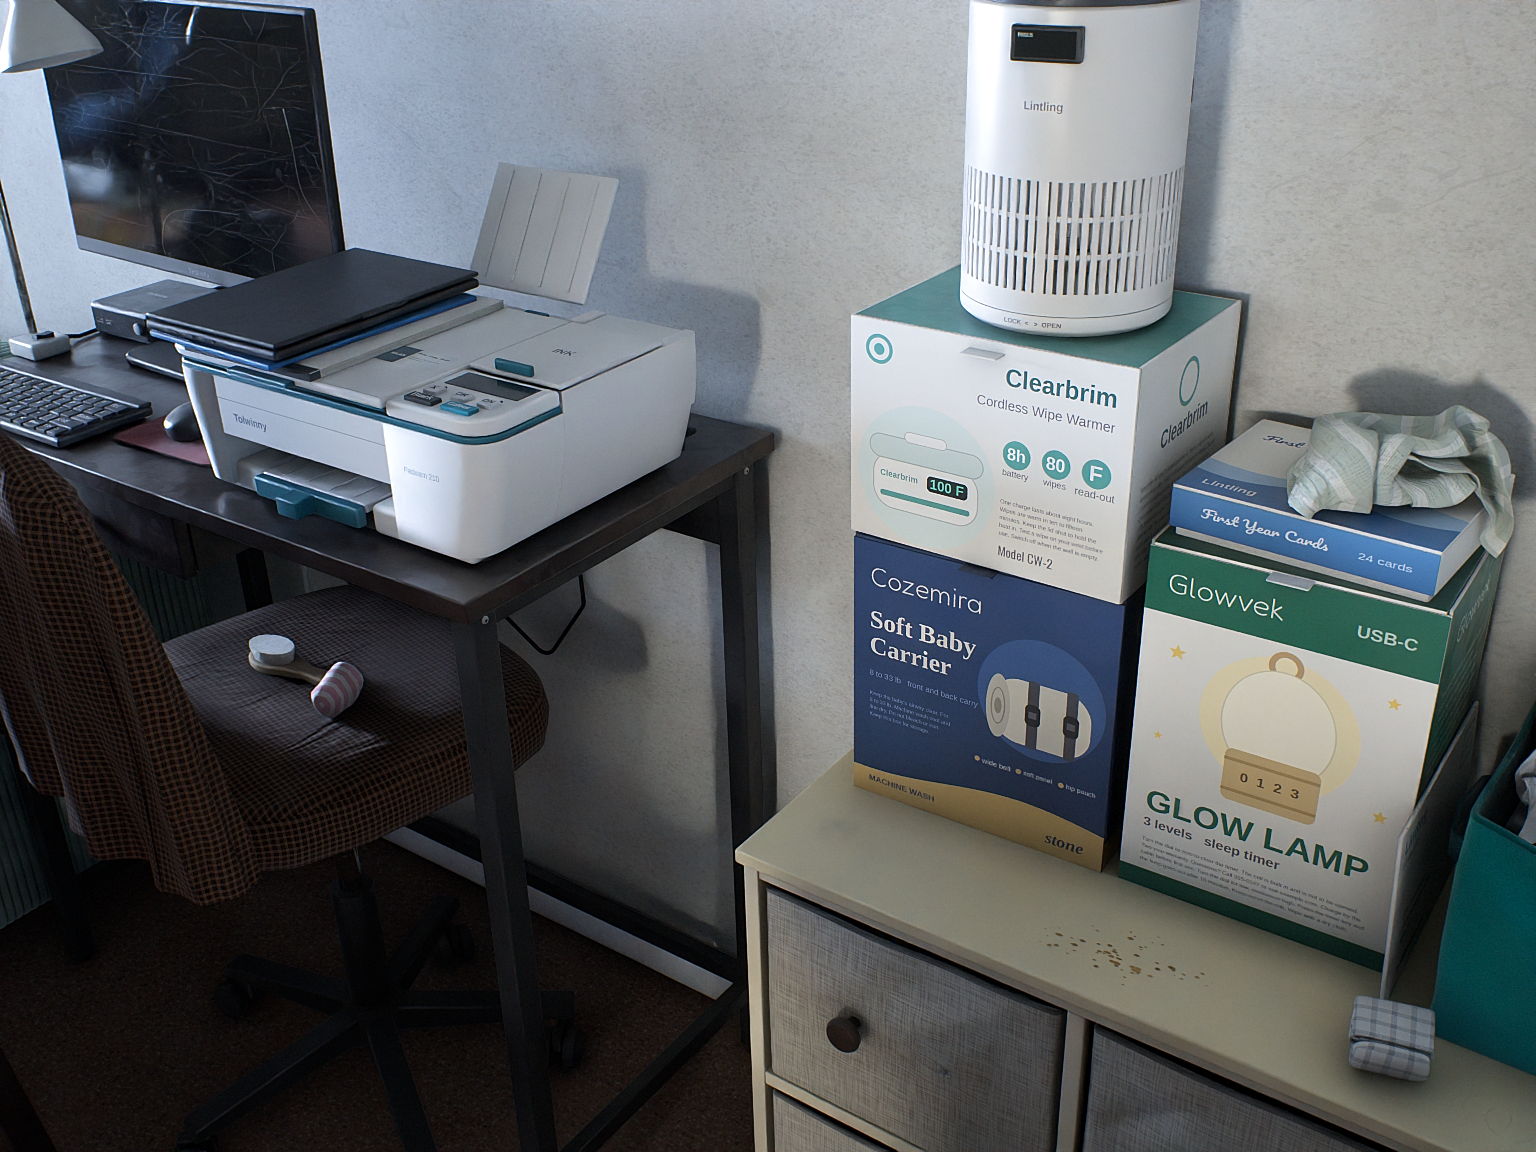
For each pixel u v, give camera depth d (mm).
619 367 1428
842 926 1384
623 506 1502
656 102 1607
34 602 1346
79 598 1318
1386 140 1207
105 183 1920
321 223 1685
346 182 1937
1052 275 1192
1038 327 1214
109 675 1353
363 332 1482
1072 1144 1320
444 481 1351
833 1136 1508
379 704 1700
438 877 2378
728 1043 2048
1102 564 1238
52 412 1729
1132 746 1303
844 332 1580
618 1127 1788
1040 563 1274
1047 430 1222
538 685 1761
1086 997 1234
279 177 1702
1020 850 1404
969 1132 1389
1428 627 1115
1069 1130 1315
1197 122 1288
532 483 1378
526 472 1363
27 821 2160
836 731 1804
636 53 1598
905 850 1409
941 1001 1346
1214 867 1303
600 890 2198
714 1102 1957
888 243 1509
